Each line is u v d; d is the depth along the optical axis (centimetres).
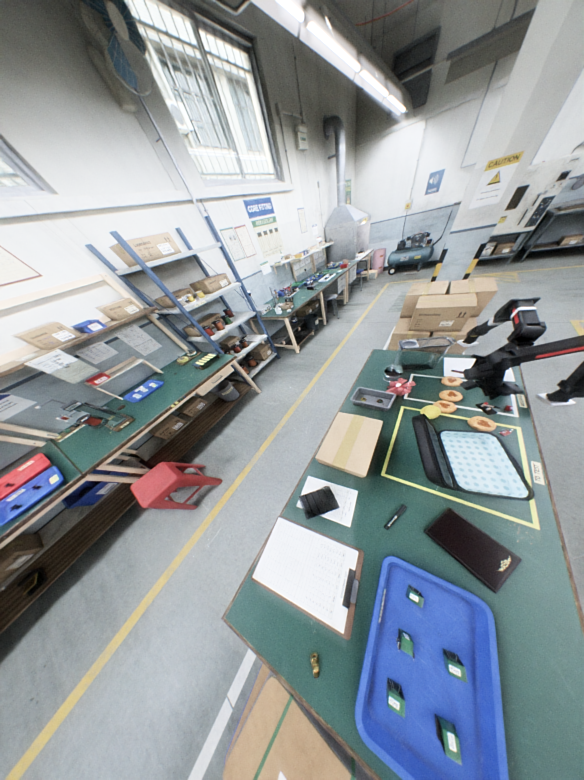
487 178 145.1
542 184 268.5
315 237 326.2
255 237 224.1
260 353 244.7
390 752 34.2
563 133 263.8
